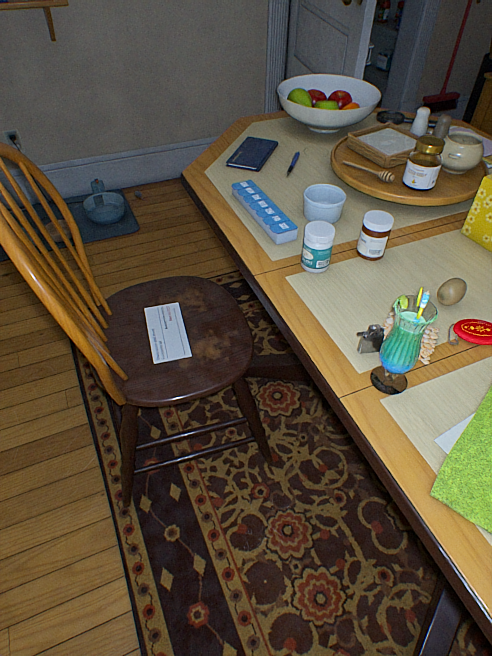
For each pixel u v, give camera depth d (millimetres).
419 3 2558
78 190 2432
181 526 1236
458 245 910
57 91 2099
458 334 724
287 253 882
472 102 2926
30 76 2018
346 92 1272
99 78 2133
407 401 641
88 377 1587
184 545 1201
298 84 1342
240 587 1134
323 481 1333
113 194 2332
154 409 1499
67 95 2126
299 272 842
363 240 849
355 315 763
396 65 2848
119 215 2258
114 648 1046
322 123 1195
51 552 1189
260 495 1300
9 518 1248
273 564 1172
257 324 1785
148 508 1268
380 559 1185
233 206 1000
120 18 2010
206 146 2559
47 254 909
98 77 2129
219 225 948
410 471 567
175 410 1497
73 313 822
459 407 635
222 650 1042
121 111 2270
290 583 1142
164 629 1069
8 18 1855
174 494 1298
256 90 2480
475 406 637
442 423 617
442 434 604
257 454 1391
